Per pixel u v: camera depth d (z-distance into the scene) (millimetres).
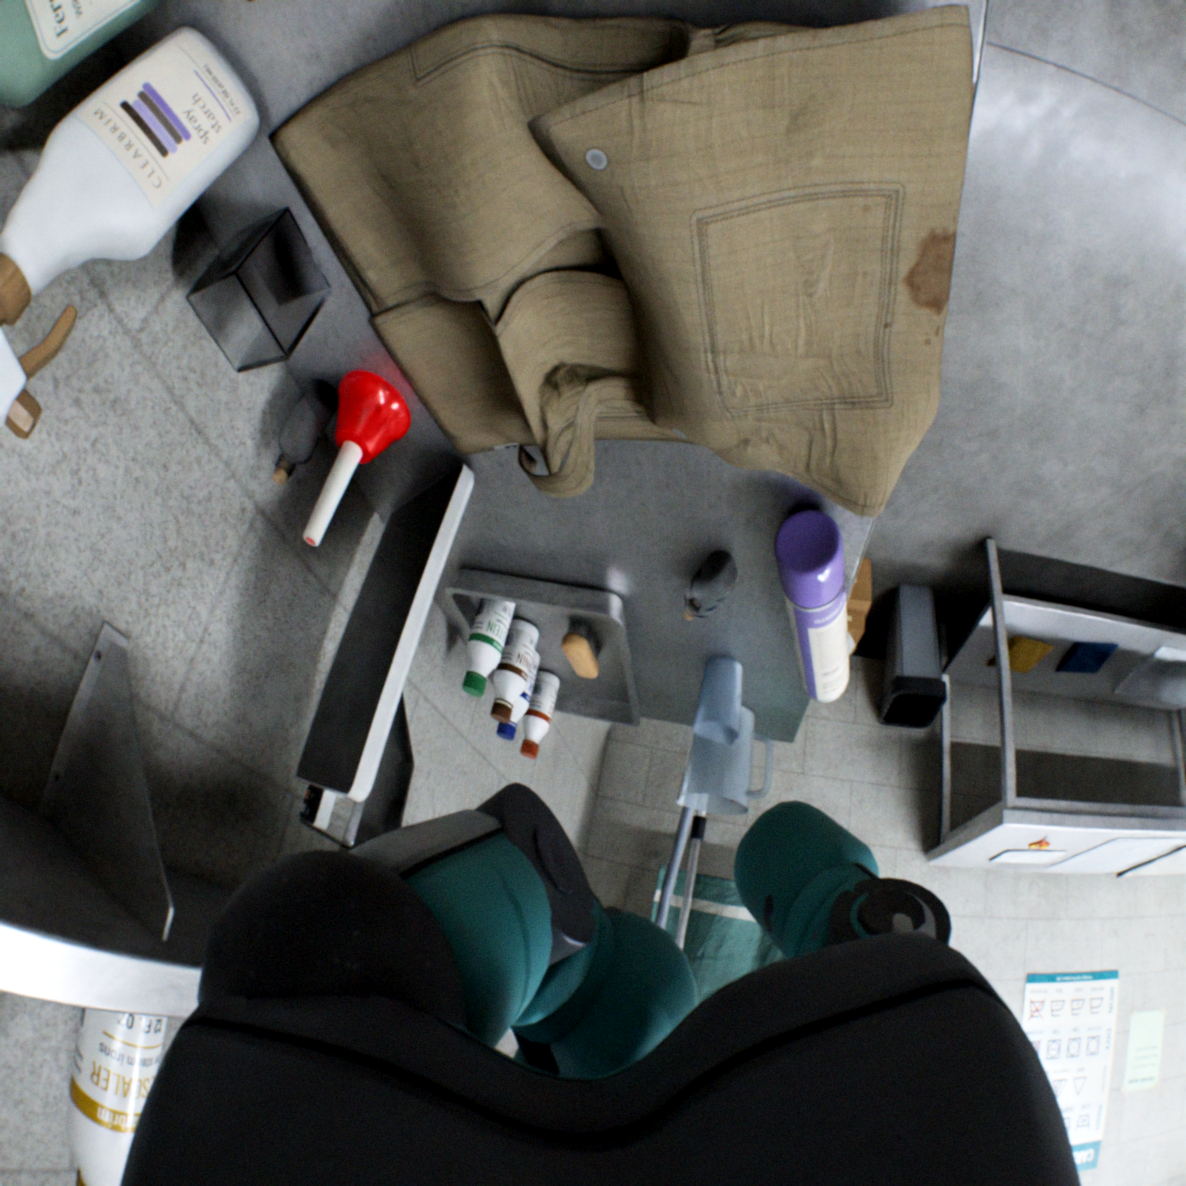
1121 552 1430
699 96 208
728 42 192
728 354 321
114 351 317
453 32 220
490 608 747
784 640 688
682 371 348
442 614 899
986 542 1625
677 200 246
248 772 513
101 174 192
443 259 320
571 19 226
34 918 146
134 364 339
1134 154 619
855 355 321
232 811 490
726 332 308
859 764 1987
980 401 1267
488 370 453
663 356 353
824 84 194
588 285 363
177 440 396
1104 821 1133
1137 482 1203
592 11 225
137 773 286
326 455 595
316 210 349
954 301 1089
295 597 571
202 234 375
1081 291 909
